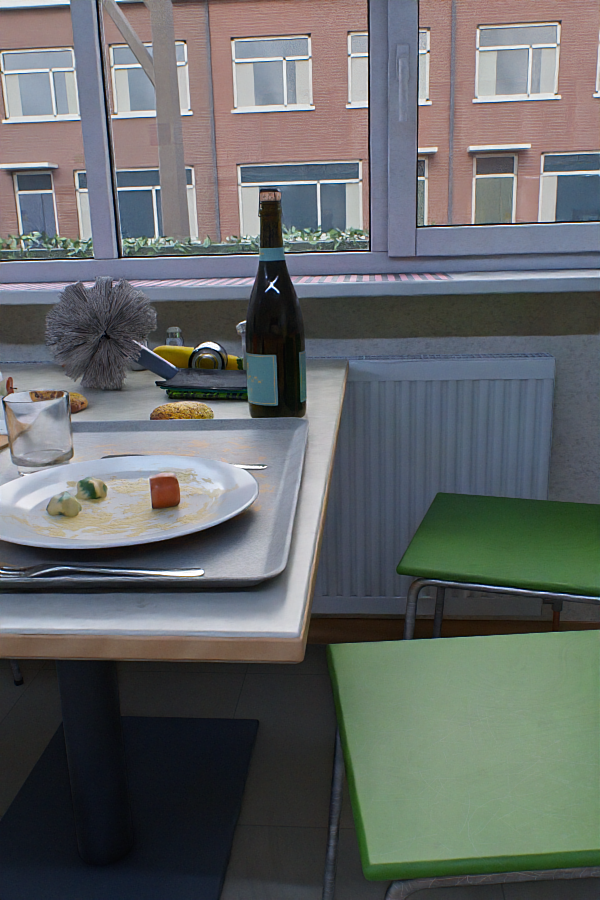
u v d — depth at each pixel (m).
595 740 0.886
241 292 1.656
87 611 0.605
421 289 1.624
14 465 0.972
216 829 1.395
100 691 1.250
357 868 1.324
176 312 1.850
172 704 1.798
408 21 1.696
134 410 1.278
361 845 0.750
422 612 1.889
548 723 0.918
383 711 0.950
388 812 0.787
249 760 1.577
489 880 0.735
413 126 1.750
